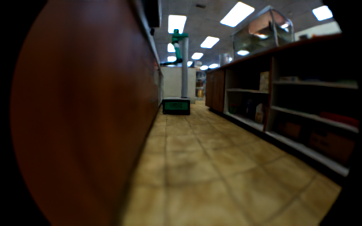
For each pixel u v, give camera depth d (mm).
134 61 476
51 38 57
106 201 176
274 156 595
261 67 1205
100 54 197
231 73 1599
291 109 605
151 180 462
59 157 86
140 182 438
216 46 5037
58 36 68
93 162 171
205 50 5812
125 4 243
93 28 143
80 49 126
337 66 315
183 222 257
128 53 383
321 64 462
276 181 376
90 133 177
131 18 332
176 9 2305
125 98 395
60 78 94
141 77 644
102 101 231
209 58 7401
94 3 111
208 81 2295
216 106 1939
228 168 555
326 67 442
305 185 268
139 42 516
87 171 144
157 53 6381
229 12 2212
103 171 201
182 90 1949
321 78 333
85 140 158
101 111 227
